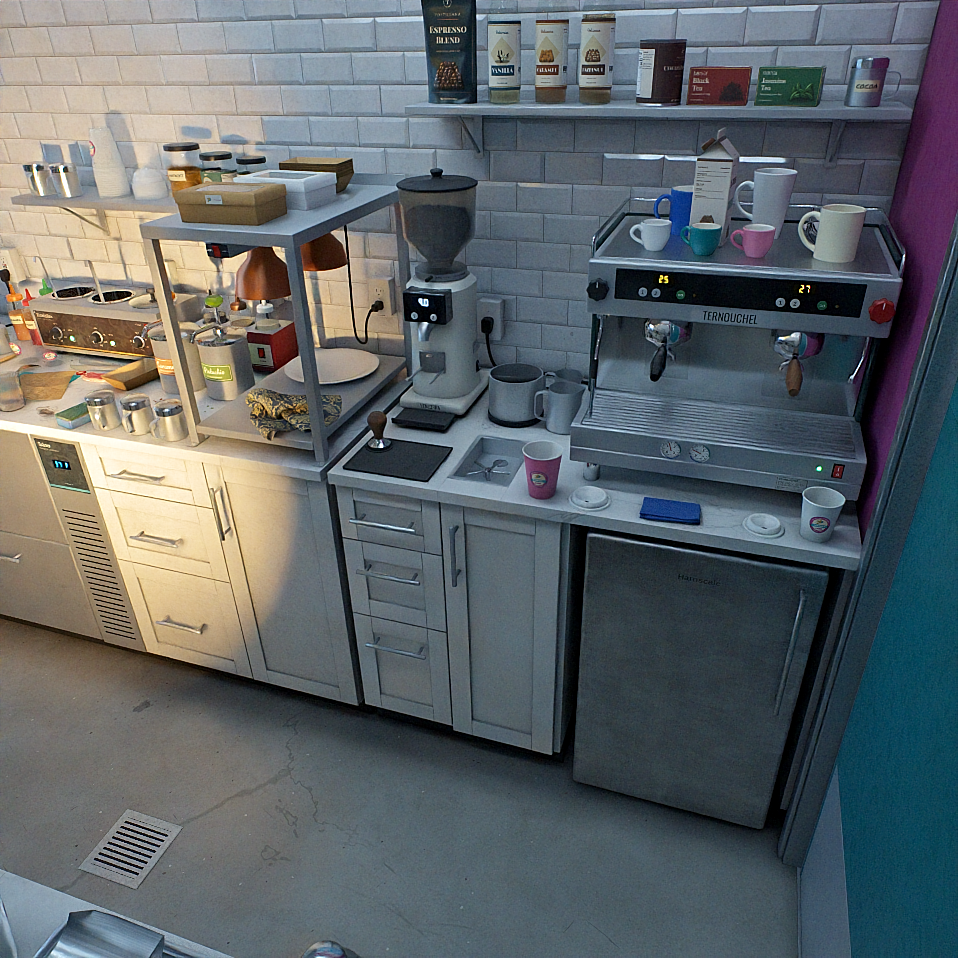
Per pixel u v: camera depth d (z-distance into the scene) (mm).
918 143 1605
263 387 2130
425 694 2142
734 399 1743
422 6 1821
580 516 1649
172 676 2519
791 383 1448
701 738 1858
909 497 1357
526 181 2058
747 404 1739
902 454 1326
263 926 1805
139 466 2059
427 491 1750
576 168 1999
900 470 1339
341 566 2017
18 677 2528
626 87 1871
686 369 1745
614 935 1772
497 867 1922
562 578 1799
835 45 1701
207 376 2166
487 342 2259
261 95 2175
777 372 1682
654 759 1945
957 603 1049
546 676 1946
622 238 1670
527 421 2000
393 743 2264
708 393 1756
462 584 1884
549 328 2240
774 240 1628
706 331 1688
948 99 1394
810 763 1744
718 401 1757
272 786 2142
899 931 1079
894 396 1461
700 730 1847
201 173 2163
